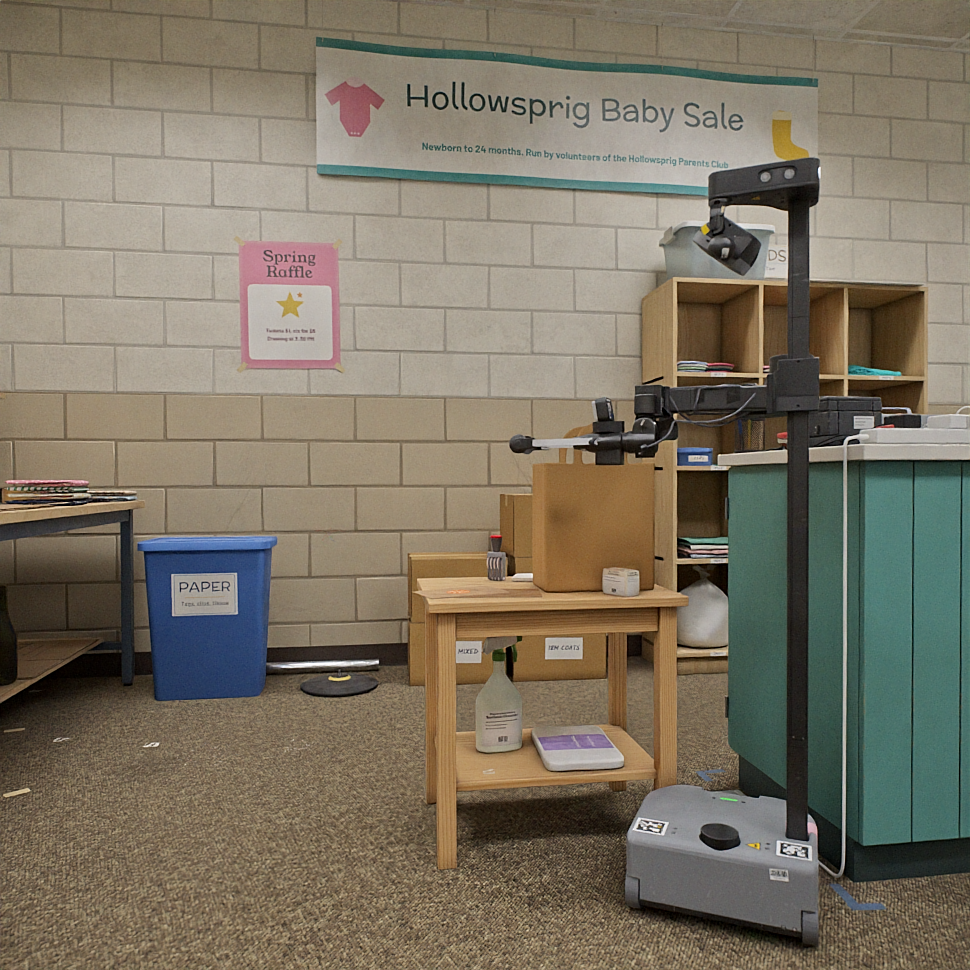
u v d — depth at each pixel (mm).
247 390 3366
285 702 2899
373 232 3439
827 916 1468
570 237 3575
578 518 1773
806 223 1419
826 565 1679
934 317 3862
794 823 1442
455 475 3510
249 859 1696
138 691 3058
